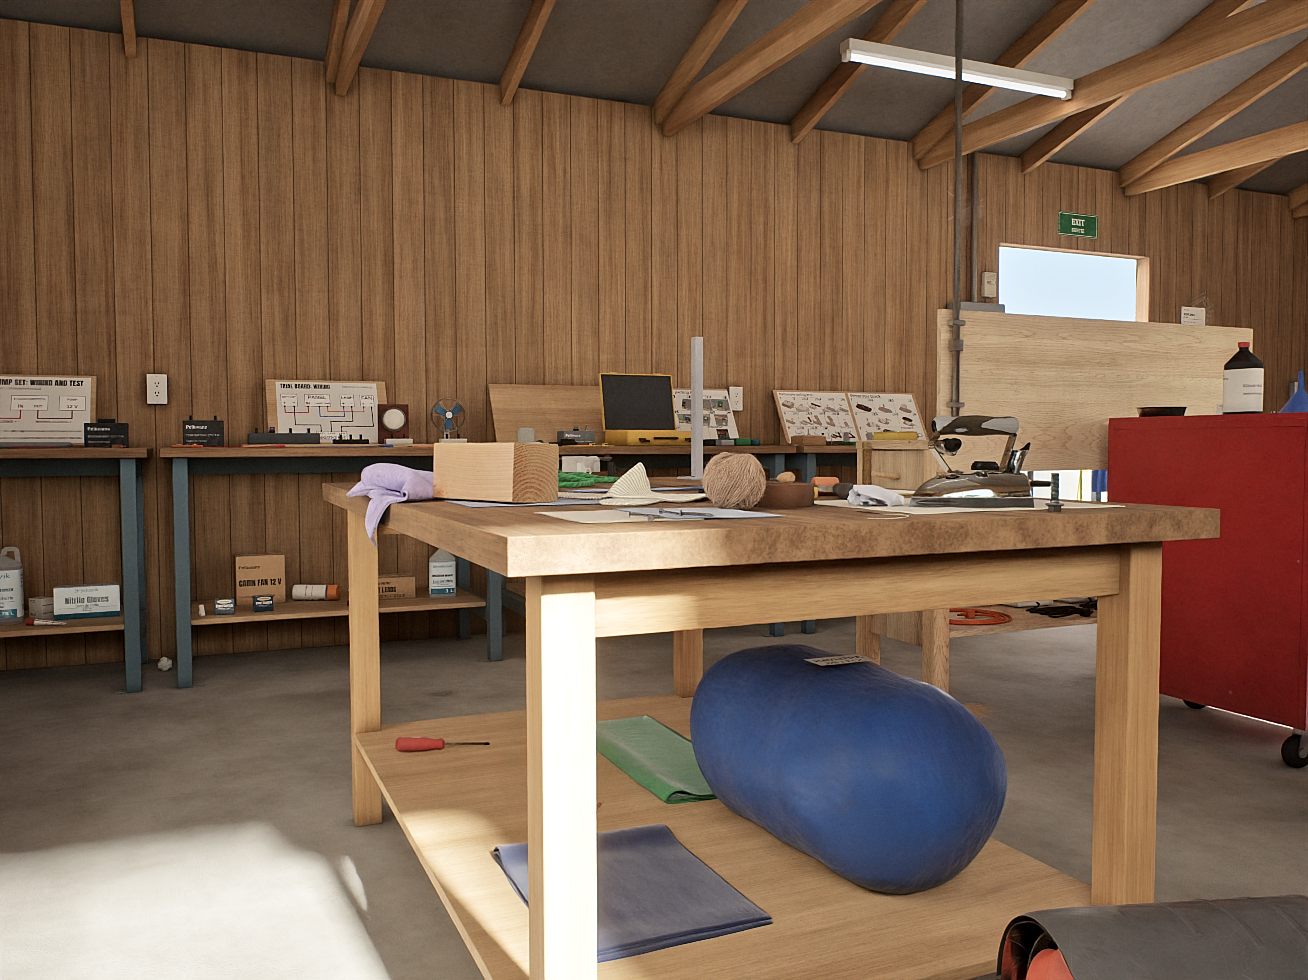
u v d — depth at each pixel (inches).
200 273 172.50
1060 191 246.03
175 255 170.88
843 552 46.60
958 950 54.59
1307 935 34.32
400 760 87.81
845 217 222.37
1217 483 118.15
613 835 68.92
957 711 62.09
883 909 59.46
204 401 173.58
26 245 162.33
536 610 43.77
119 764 115.15
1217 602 118.46
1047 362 133.38
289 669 163.97
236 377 175.41
